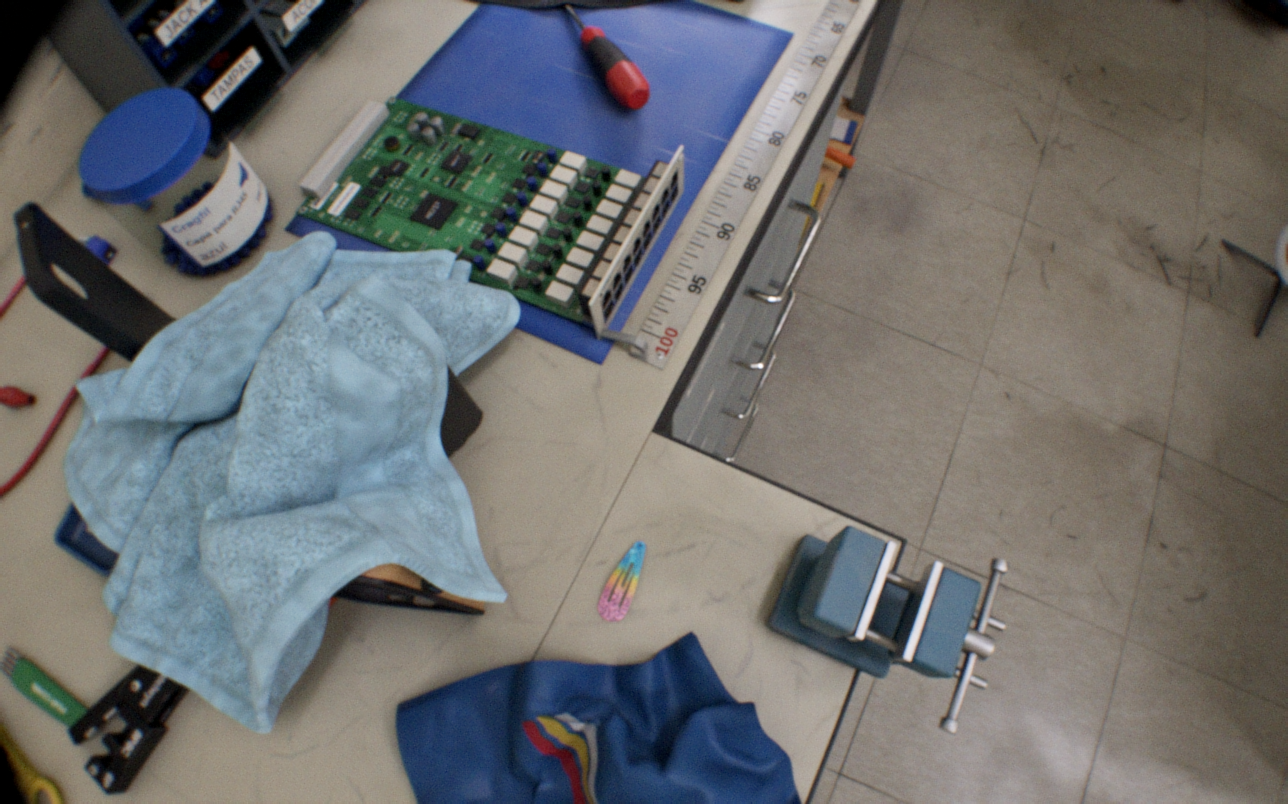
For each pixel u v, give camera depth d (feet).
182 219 1.295
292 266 1.387
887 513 4.276
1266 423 4.562
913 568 4.152
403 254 1.475
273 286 1.340
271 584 0.744
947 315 4.810
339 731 1.152
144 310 1.251
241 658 1.102
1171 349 4.761
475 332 1.226
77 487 1.223
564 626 1.229
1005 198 5.217
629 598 1.240
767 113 1.680
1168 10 6.279
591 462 1.343
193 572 1.165
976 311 4.828
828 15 1.827
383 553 0.769
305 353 0.819
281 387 0.825
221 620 1.144
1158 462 4.435
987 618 1.061
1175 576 4.150
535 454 1.347
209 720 1.147
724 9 1.832
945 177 5.274
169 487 1.189
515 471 1.334
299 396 0.834
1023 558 4.184
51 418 1.353
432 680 1.189
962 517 4.275
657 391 1.402
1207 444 4.491
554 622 1.231
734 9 1.833
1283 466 4.441
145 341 1.168
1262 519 4.295
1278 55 6.182
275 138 1.643
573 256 1.452
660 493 1.323
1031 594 4.103
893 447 4.438
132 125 1.230
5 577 1.220
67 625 1.194
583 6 1.818
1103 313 4.854
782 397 4.552
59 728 1.120
